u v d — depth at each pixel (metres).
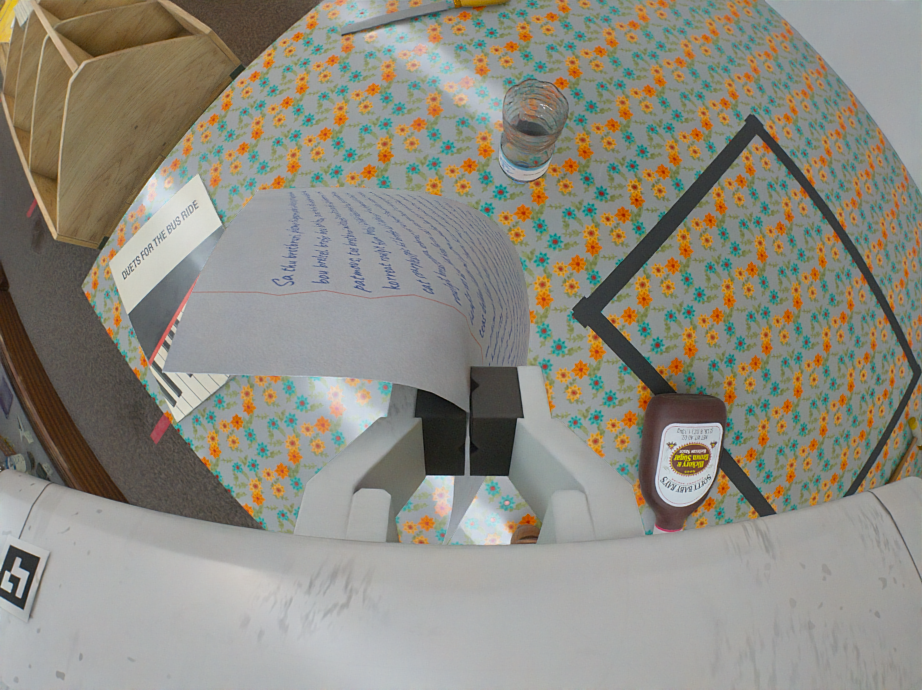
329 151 0.574
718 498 0.563
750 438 0.559
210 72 0.659
